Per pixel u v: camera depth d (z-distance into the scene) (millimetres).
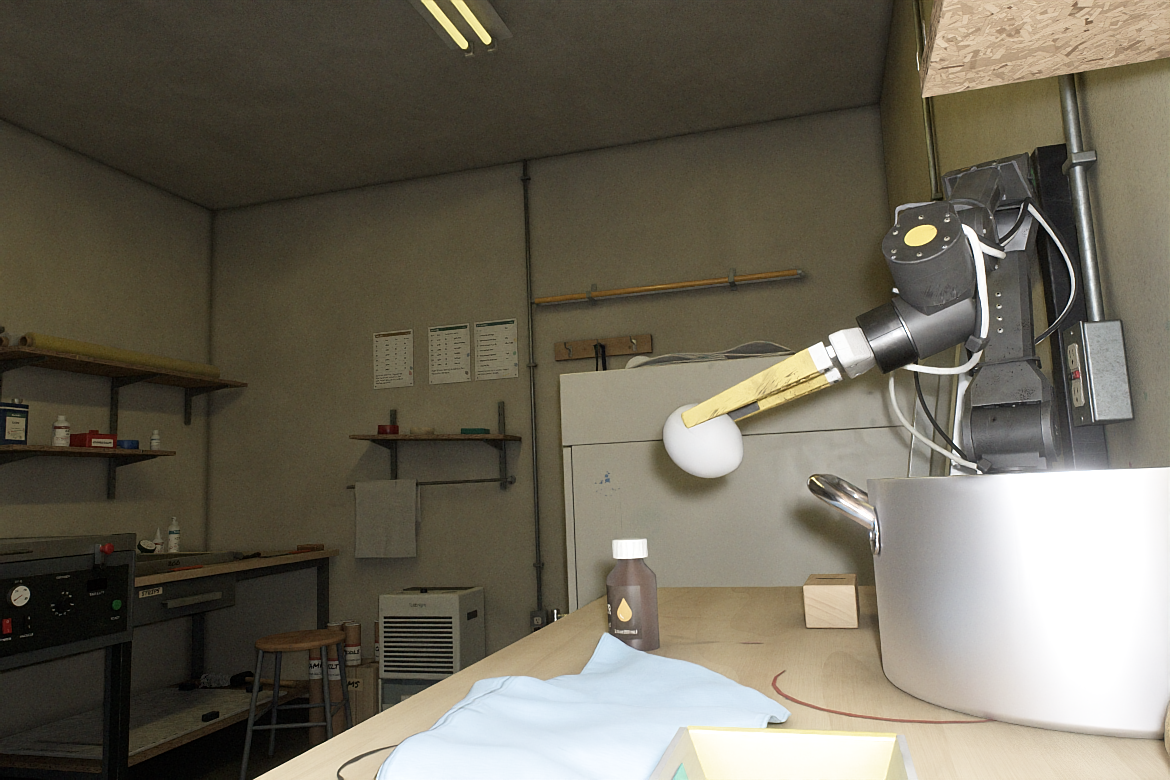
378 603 3471
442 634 3367
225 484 4124
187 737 2932
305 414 4039
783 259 3463
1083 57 494
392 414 3885
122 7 2544
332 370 4024
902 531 484
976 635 436
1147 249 833
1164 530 395
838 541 1793
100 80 2970
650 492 1923
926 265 596
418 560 3778
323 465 3977
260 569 3367
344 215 4107
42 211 3376
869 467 1792
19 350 2938
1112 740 391
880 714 450
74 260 3505
